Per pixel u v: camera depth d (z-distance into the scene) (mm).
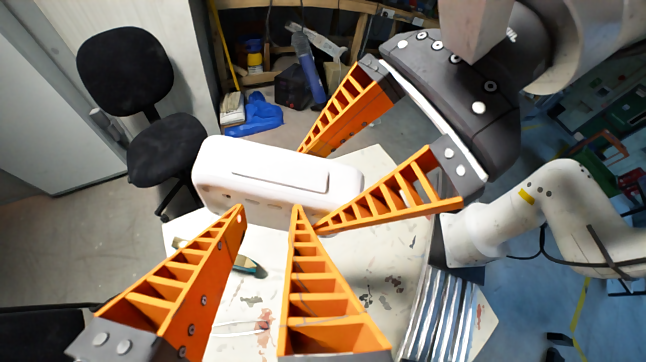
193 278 61
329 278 68
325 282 69
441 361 245
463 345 264
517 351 791
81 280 700
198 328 56
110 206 979
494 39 54
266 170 126
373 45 3168
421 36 85
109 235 882
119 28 469
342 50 1604
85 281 705
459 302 329
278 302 319
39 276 626
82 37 481
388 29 3214
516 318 918
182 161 747
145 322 52
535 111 2661
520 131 56
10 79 359
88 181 948
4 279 543
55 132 609
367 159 524
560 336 754
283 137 1500
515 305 972
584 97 3182
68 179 842
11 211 746
